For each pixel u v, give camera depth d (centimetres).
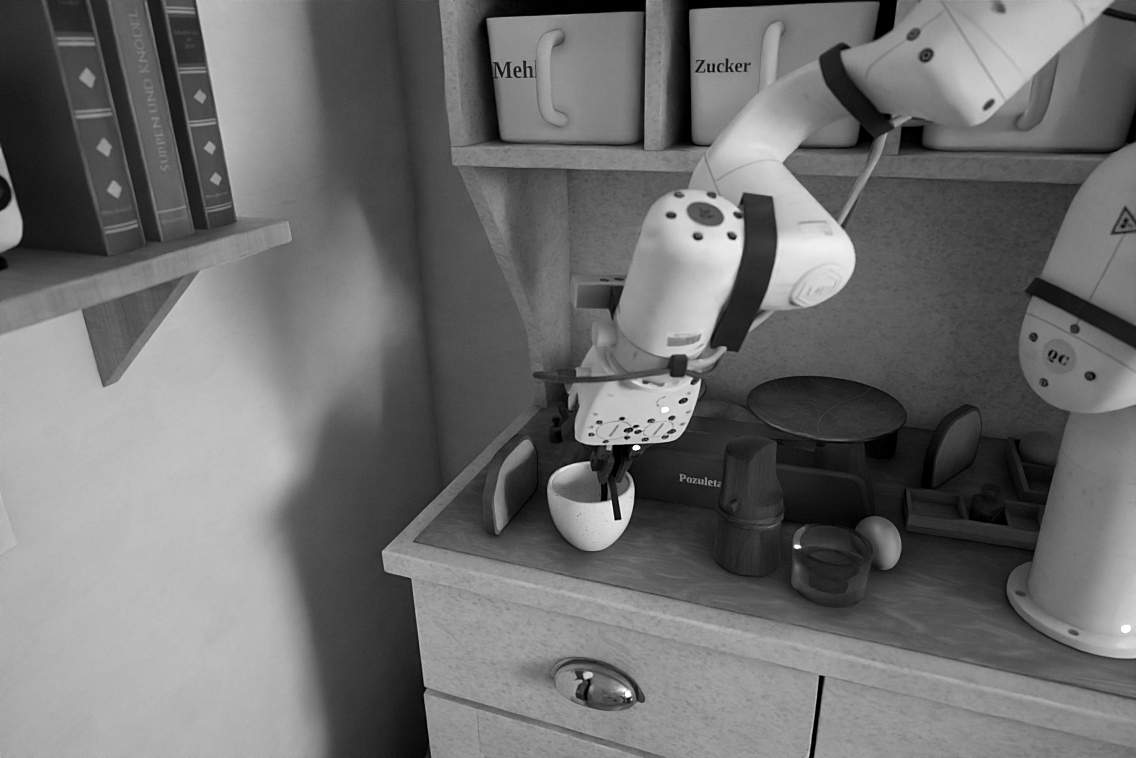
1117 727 59.9
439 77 114.0
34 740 73.1
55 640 73.9
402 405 126.7
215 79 83.9
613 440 67.7
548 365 111.9
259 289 93.6
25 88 53.8
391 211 117.5
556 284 111.2
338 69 102.4
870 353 104.0
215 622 93.1
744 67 72.9
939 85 47.8
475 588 79.1
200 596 90.4
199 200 64.3
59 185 56.0
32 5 50.9
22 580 70.2
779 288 53.6
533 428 107.6
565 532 78.9
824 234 52.6
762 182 55.4
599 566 78.3
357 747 125.8
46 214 57.6
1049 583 68.2
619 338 58.7
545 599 76.3
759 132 57.3
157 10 59.0
